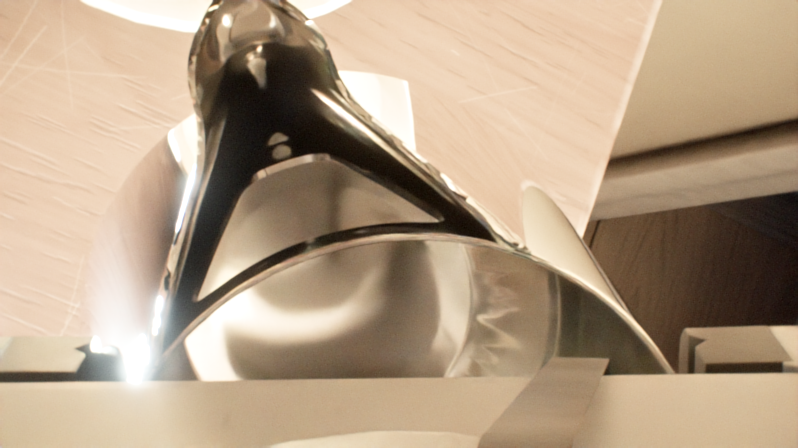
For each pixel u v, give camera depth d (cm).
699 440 14.4
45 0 42.4
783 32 88.3
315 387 15.8
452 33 46.0
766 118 101.3
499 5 46.5
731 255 140.0
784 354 19.9
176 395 15.6
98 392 15.7
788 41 89.2
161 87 43.2
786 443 14.4
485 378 16.2
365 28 45.1
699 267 138.9
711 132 107.2
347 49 44.9
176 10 40.5
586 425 14.8
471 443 10.4
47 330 41.9
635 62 47.8
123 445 14.4
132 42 43.1
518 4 46.6
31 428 14.8
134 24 43.1
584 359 16.4
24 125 42.1
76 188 42.4
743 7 87.0
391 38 45.4
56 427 14.9
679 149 111.7
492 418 15.0
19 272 41.8
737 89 98.4
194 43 17.2
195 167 17.8
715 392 15.6
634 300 136.8
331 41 44.8
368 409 15.2
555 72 46.9
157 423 14.9
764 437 14.5
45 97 42.3
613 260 136.4
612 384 15.8
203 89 17.4
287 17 17.4
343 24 45.0
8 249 41.7
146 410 15.2
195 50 17.2
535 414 11.6
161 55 43.3
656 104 105.8
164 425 14.9
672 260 138.2
